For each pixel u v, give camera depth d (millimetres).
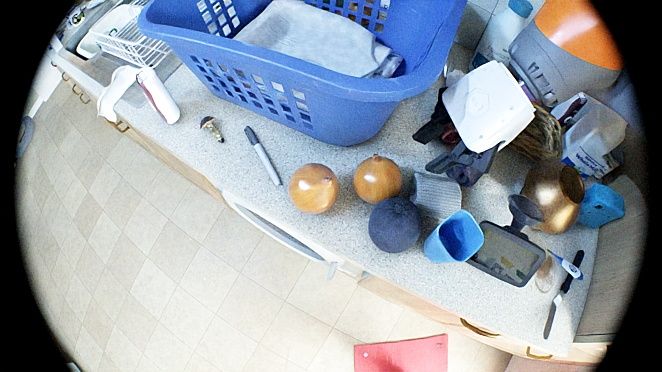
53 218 1325
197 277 1285
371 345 1191
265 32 530
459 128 334
